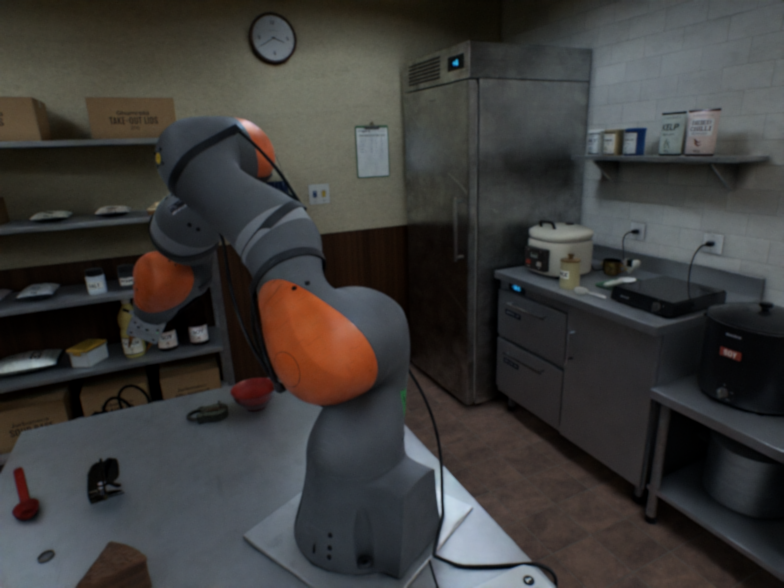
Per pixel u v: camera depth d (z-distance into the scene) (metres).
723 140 2.091
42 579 0.801
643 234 2.508
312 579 0.772
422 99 2.777
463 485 2.245
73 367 2.399
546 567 0.788
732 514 1.782
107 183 2.507
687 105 2.209
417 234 3.087
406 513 0.753
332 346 0.683
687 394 1.791
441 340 3.011
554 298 2.252
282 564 0.804
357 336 0.703
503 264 2.715
